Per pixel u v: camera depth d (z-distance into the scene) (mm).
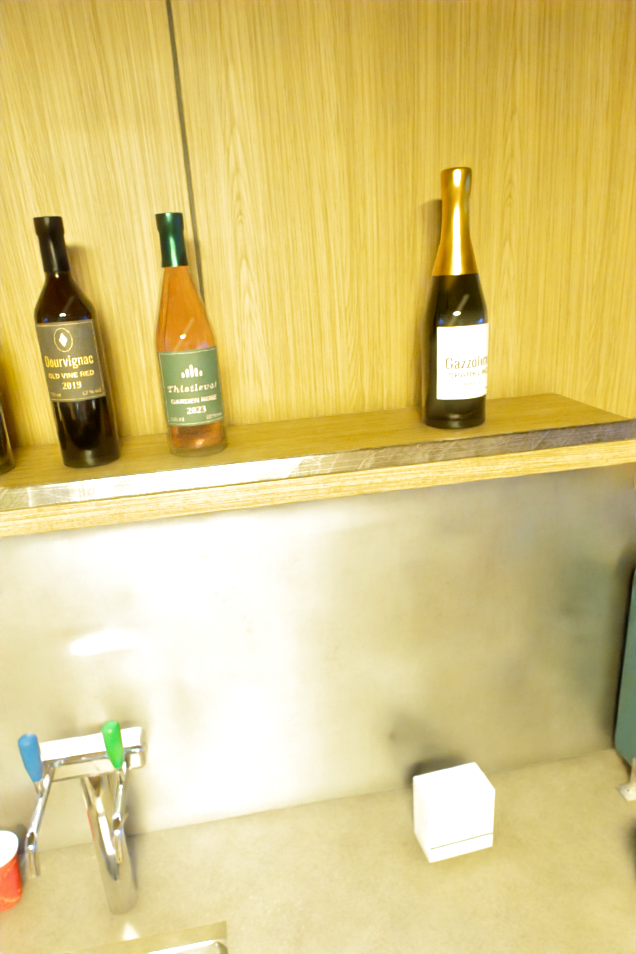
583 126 955
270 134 895
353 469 750
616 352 1080
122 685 1127
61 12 814
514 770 1322
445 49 894
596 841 1154
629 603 1240
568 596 1213
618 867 1103
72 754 970
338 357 1010
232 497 738
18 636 1067
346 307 987
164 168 888
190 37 844
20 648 1075
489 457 772
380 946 1005
